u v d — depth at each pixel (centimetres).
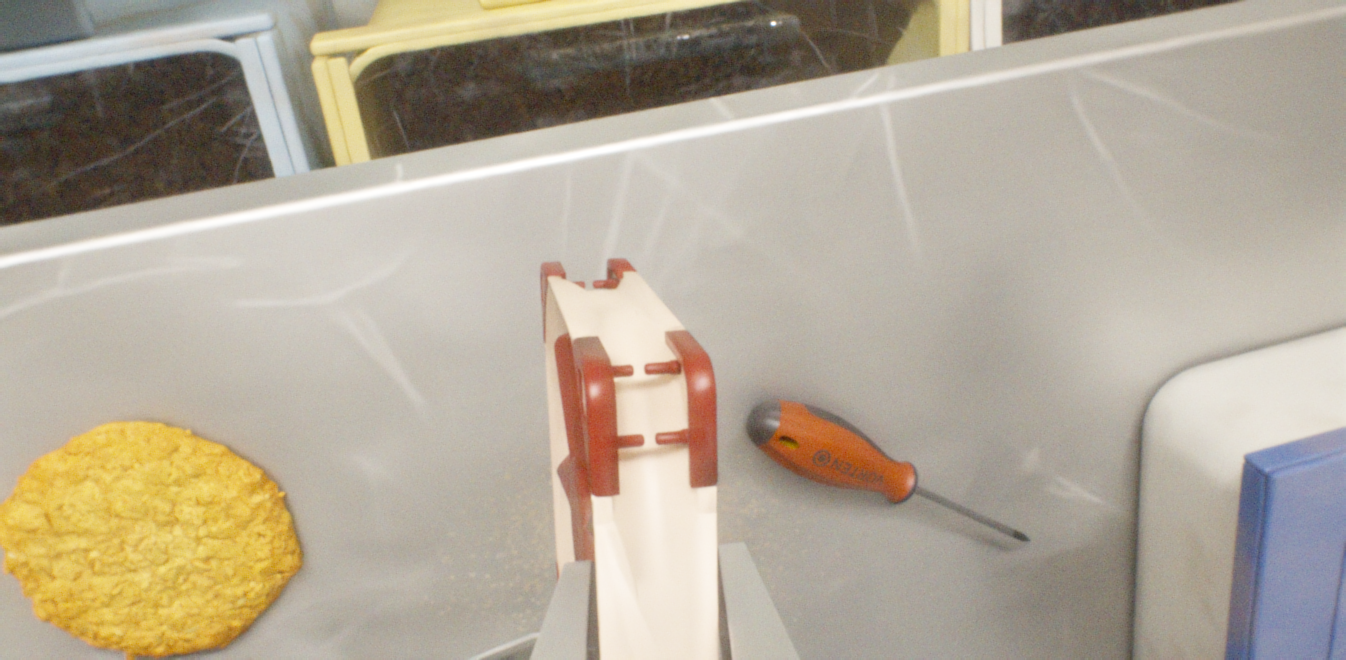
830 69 81.8
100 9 81.7
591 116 95.0
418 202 36.4
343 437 39.5
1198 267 44.3
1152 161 41.8
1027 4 85.5
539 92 92.7
